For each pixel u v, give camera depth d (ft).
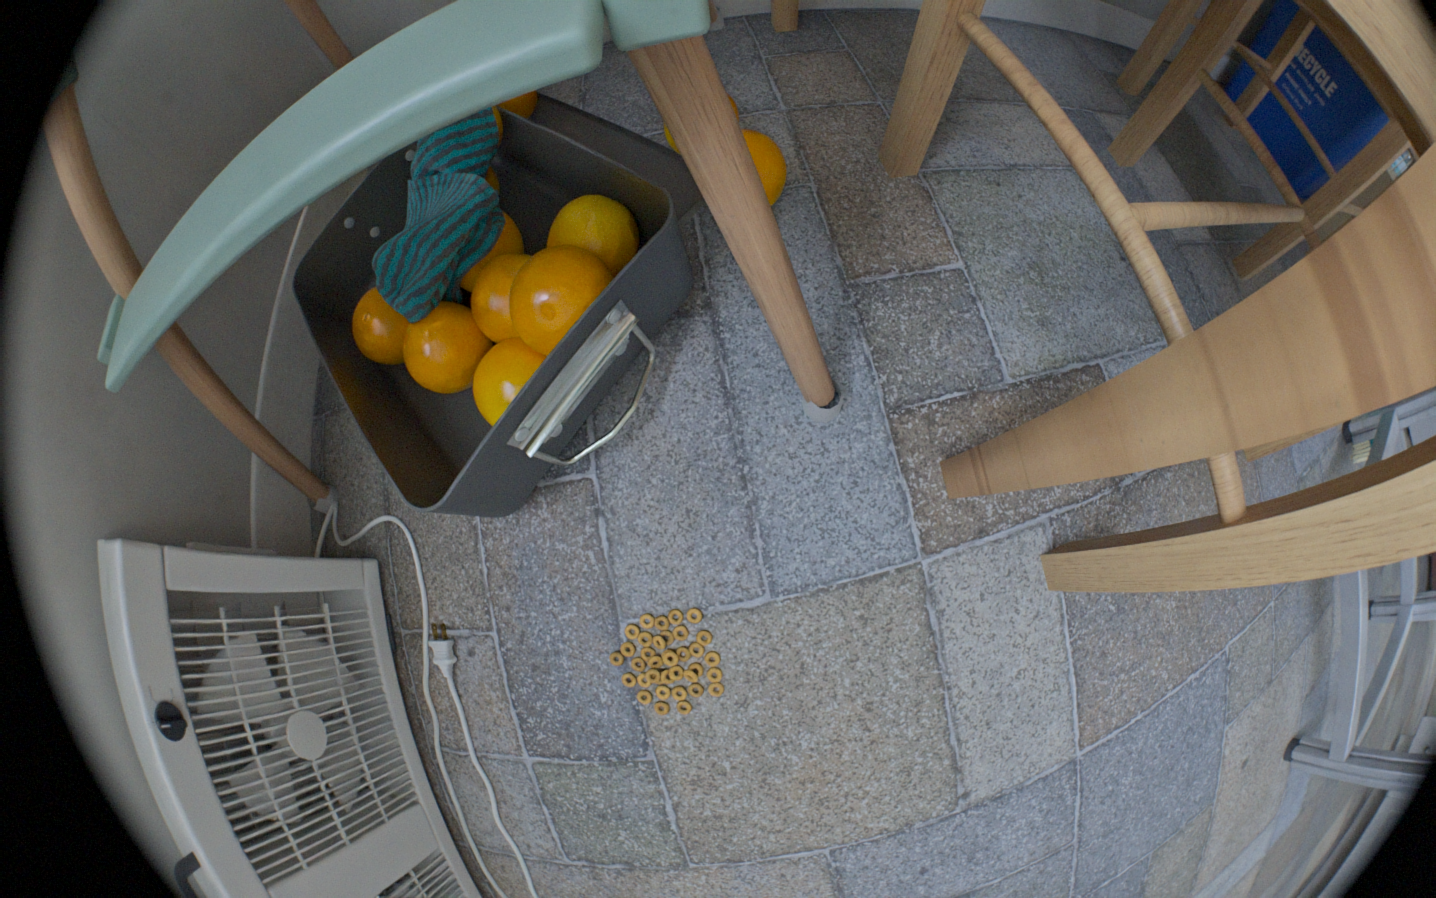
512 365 0.953
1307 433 0.793
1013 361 1.253
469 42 0.263
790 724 0.991
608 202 1.093
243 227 0.247
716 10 1.668
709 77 0.482
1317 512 0.275
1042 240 1.378
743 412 1.231
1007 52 0.744
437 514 1.160
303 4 0.629
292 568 0.722
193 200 0.605
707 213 1.421
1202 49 0.790
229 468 0.806
